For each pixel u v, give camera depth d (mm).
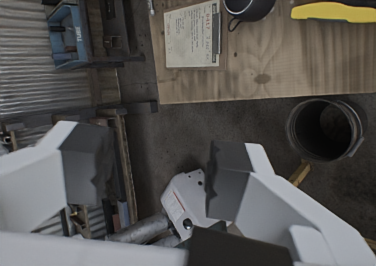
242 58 604
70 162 68
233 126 1768
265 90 575
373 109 1163
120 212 2379
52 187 68
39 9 2387
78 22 2024
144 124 2628
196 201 1770
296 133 1245
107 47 2375
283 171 1551
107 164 81
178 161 2310
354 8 409
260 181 64
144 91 2515
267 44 552
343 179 1310
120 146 2254
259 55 570
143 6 2279
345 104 1113
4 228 52
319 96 1324
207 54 675
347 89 456
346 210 1327
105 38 2365
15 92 2299
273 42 541
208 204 75
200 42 686
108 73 2809
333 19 431
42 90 2428
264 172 68
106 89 2808
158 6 794
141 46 2413
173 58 778
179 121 2196
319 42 476
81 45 2047
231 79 638
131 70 2622
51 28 2215
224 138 1849
